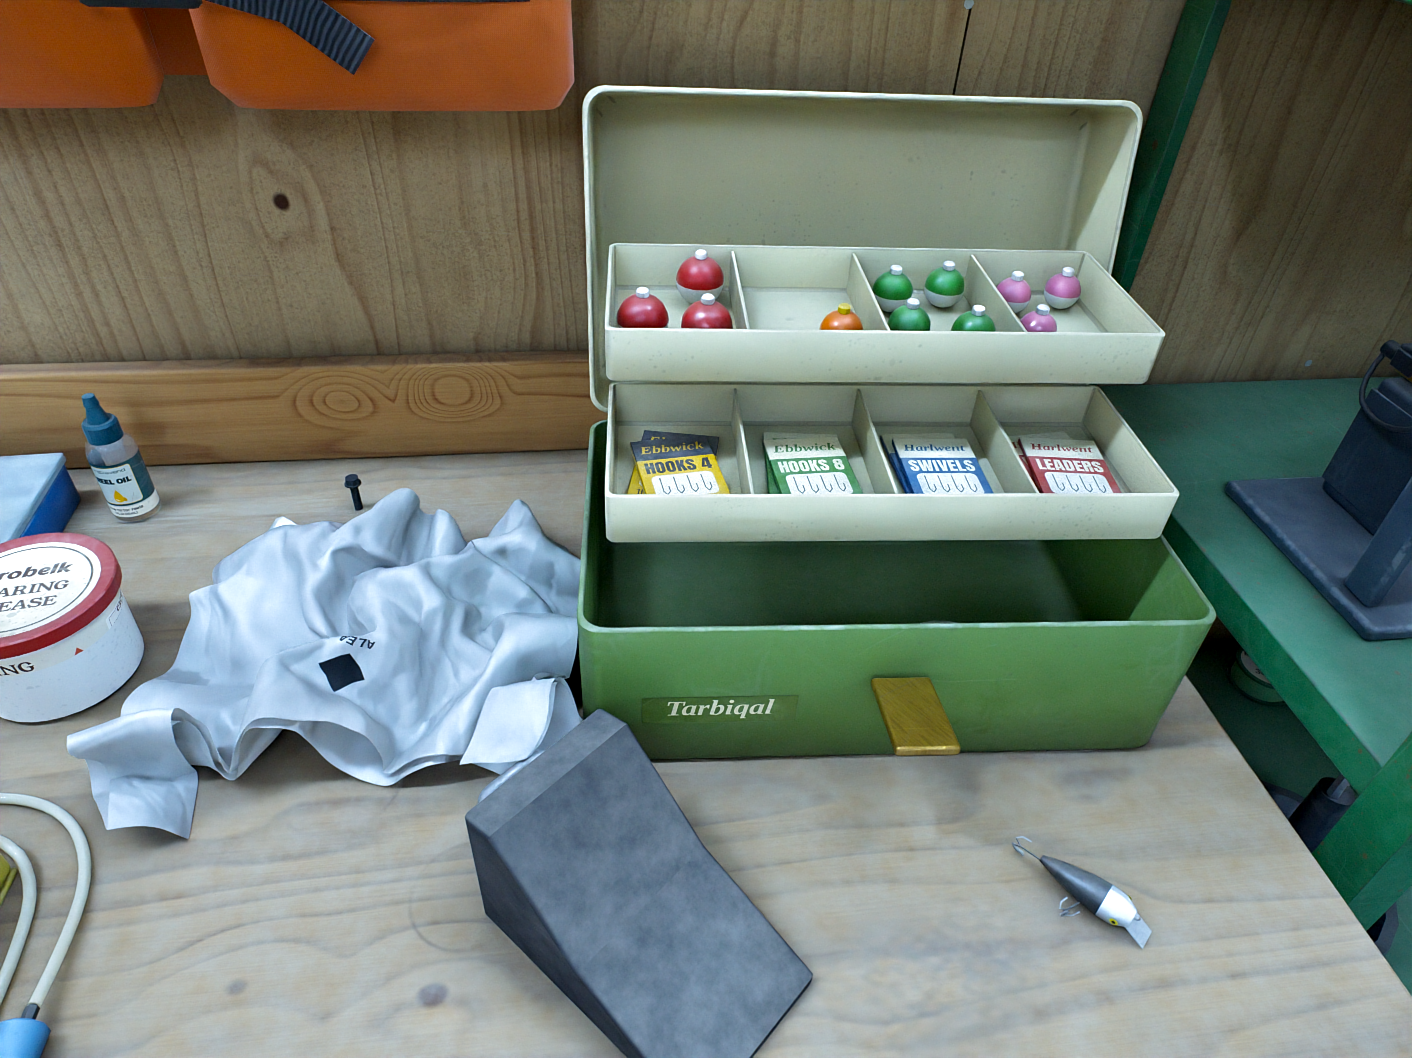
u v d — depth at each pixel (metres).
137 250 0.687
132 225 0.675
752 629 0.495
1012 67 0.685
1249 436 0.810
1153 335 0.541
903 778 0.562
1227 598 0.658
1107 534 0.544
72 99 0.532
